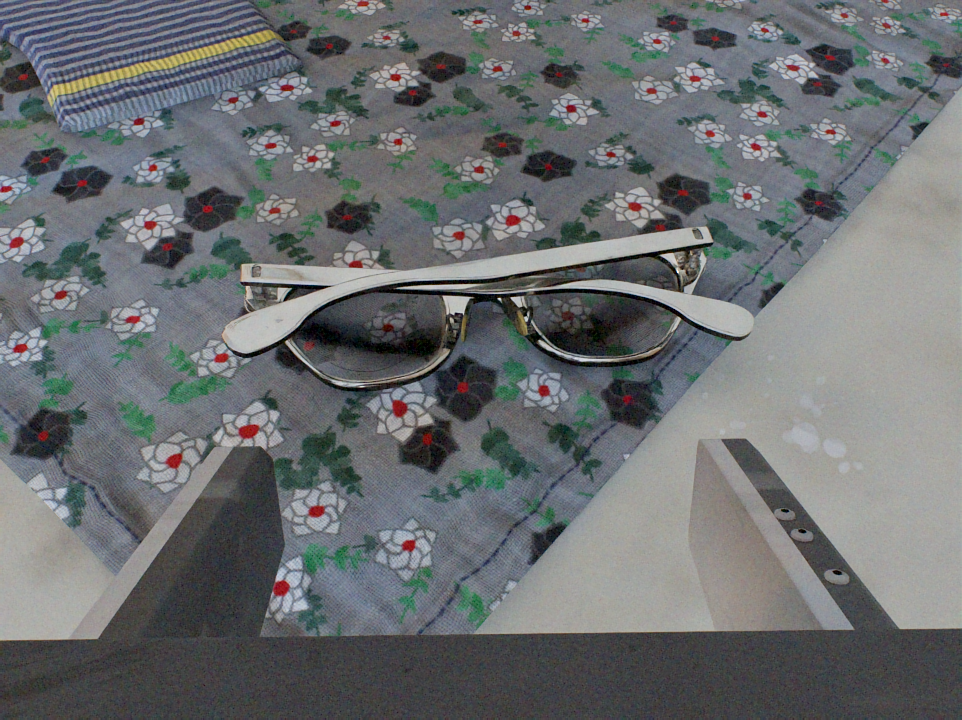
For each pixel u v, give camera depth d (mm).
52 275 231
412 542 183
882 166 266
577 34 312
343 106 281
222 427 201
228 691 61
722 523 117
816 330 225
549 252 213
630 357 210
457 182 258
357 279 200
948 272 239
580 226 246
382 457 196
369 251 238
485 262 208
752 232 246
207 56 288
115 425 201
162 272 233
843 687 60
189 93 279
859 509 191
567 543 185
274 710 60
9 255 236
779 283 233
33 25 298
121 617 86
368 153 266
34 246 238
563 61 300
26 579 177
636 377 212
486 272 206
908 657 63
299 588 176
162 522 106
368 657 64
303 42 305
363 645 65
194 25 300
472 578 178
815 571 92
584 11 322
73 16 302
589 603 176
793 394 211
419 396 207
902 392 212
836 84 294
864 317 228
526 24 315
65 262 234
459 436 200
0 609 173
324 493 190
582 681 61
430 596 175
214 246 239
